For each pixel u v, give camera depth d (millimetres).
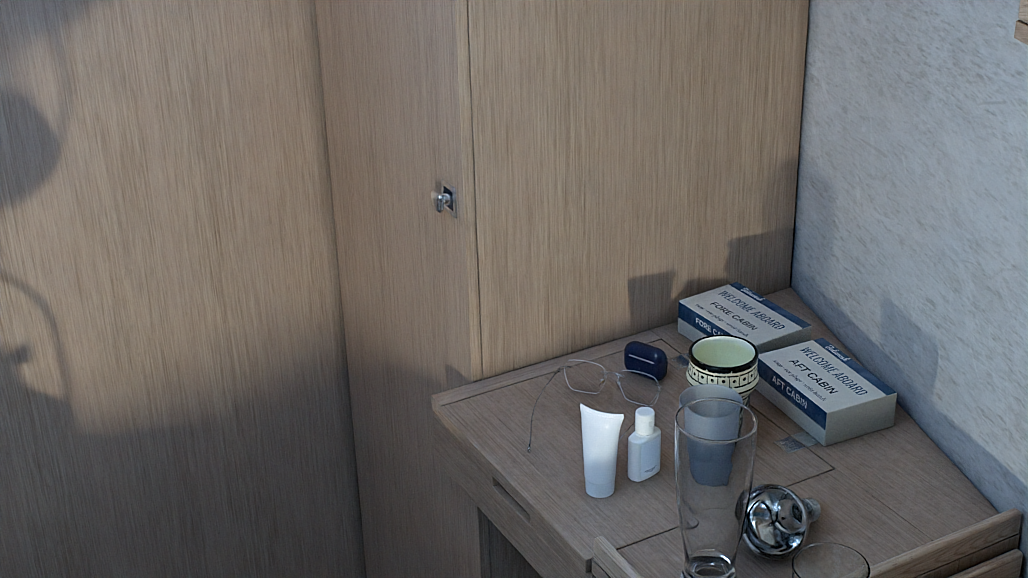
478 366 1863
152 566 2296
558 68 1741
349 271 2187
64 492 2169
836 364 1786
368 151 1995
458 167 1743
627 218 1883
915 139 1671
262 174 2121
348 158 2072
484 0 1657
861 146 1806
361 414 2303
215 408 2238
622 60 1782
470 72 1687
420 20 1737
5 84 1893
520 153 1763
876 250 1805
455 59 1677
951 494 1623
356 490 2432
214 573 2359
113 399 2147
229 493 2312
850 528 1573
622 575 1480
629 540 1564
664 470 1679
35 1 1870
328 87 2074
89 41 1923
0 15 1856
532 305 1864
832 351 1814
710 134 1895
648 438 1640
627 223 1887
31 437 2108
